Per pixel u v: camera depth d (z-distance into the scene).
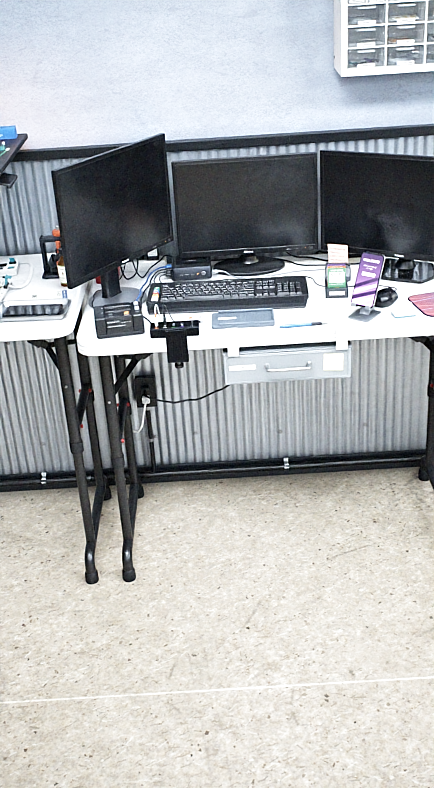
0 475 3.507
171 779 2.335
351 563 3.045
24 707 2.575
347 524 3.233
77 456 2.894
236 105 2.930
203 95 2.914
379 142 2.970
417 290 2.778
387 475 3.489
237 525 3.265
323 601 2.889
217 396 3.381
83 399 3.045
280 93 2.917
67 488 3.537
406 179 2.740
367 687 2.567
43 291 2.779
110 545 3.206
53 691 2.621
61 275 2.784
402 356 3.322
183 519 3.316
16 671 2.699
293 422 3.443
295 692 2.566
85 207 2.570
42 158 2.960
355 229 2.885
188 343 2.594
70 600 2.963
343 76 2.734
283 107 2.936
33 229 3.079
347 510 3.307
